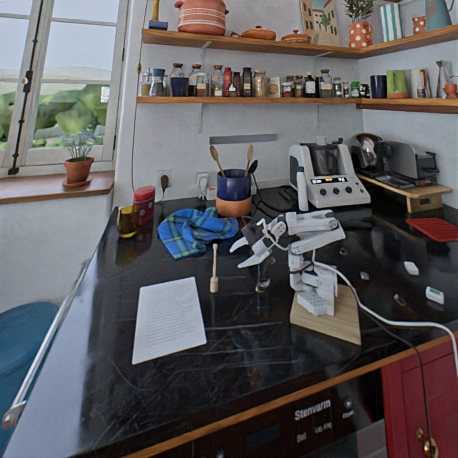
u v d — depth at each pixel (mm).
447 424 560
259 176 1475
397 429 523
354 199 1217
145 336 548
